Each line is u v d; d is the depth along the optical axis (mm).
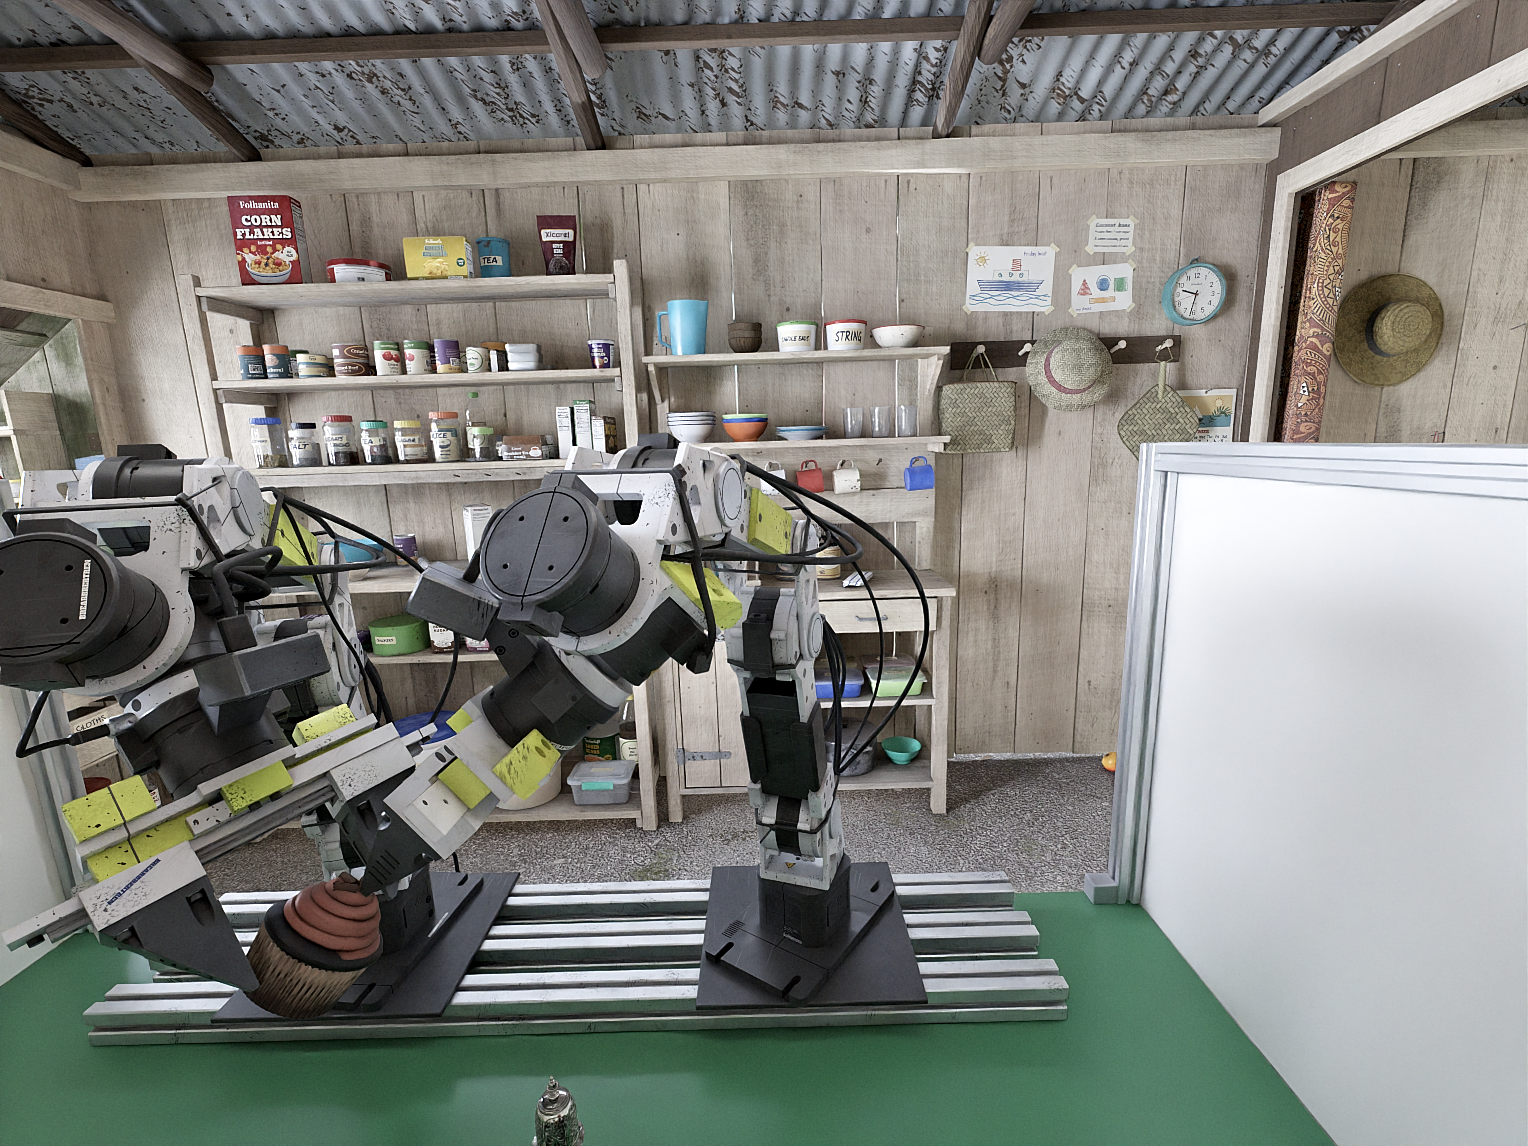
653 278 2528
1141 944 807
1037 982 704
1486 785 446
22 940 315
